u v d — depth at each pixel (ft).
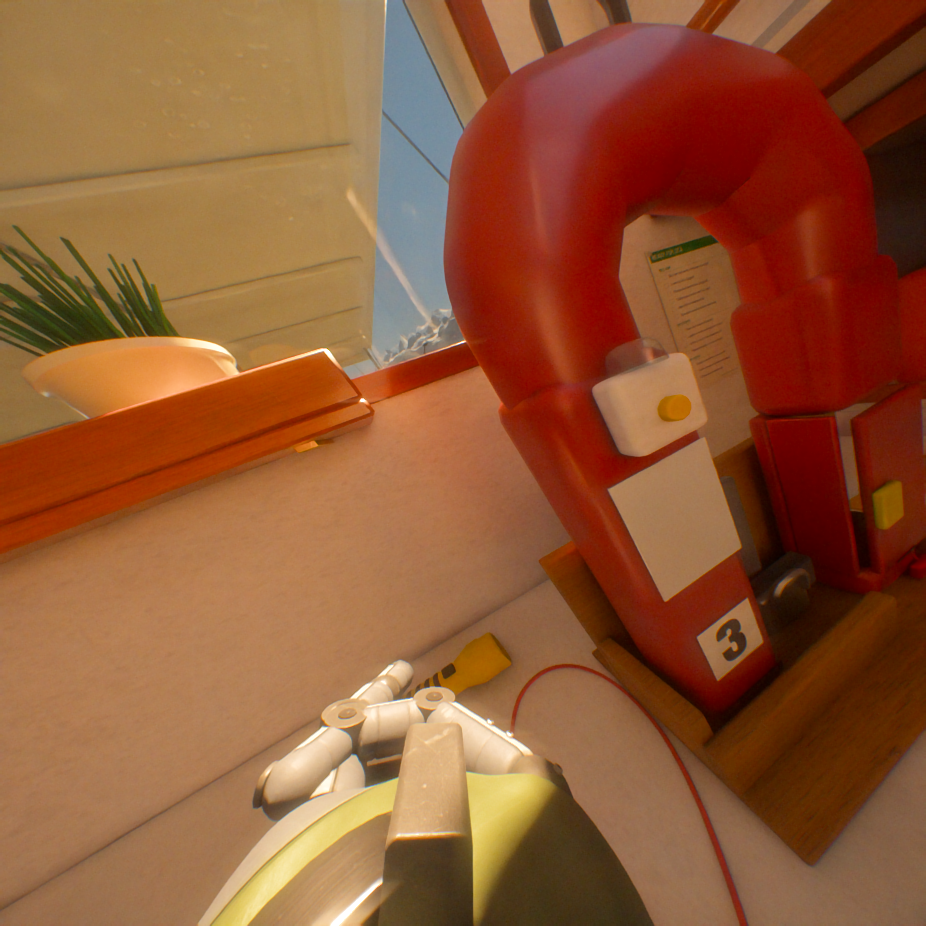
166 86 1.923
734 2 0.803
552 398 0.384
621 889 0.180
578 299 0.362
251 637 1.060
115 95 1.875
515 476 1.315
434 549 1.242
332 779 0.279
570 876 0.177
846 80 0.829
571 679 0.965
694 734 0.573
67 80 1.742
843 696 0.676
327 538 1.092
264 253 3.692
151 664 0.972
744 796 0.594
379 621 1.212
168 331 0.645
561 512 0.540
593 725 0.825
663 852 0.586
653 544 0.466
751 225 0.541
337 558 1.115
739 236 0.566
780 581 0.756
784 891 0.504
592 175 0.353
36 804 0.931
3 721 0.872
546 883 0.169
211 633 1.016
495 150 0.339
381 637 1.227
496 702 0.983
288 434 0.568
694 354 1.546
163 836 0.969
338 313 6.087
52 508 0.482
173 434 0.511
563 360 0.380
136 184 2.329
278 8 1.779
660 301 1.424
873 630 0.683
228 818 0.947
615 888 0.179
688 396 0.376
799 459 0.735
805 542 0.861
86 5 1.524
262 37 1.871
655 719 0.787
